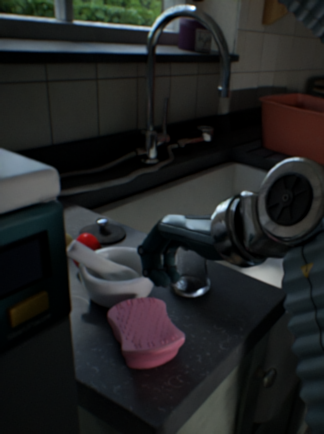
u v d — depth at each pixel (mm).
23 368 327
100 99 1010
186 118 1319
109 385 455
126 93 1074
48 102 900
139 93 1113
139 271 609
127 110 1096
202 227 388
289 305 315
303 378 303
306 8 580
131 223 1009
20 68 821
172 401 447
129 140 1122
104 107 1028
